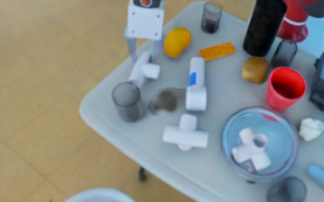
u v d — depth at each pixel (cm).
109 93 56.0
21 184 81.4
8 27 131.7
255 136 50.4
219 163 50.8
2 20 134.2
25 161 86.4
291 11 104.6
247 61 70.8
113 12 172.4
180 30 73.3
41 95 107.7
